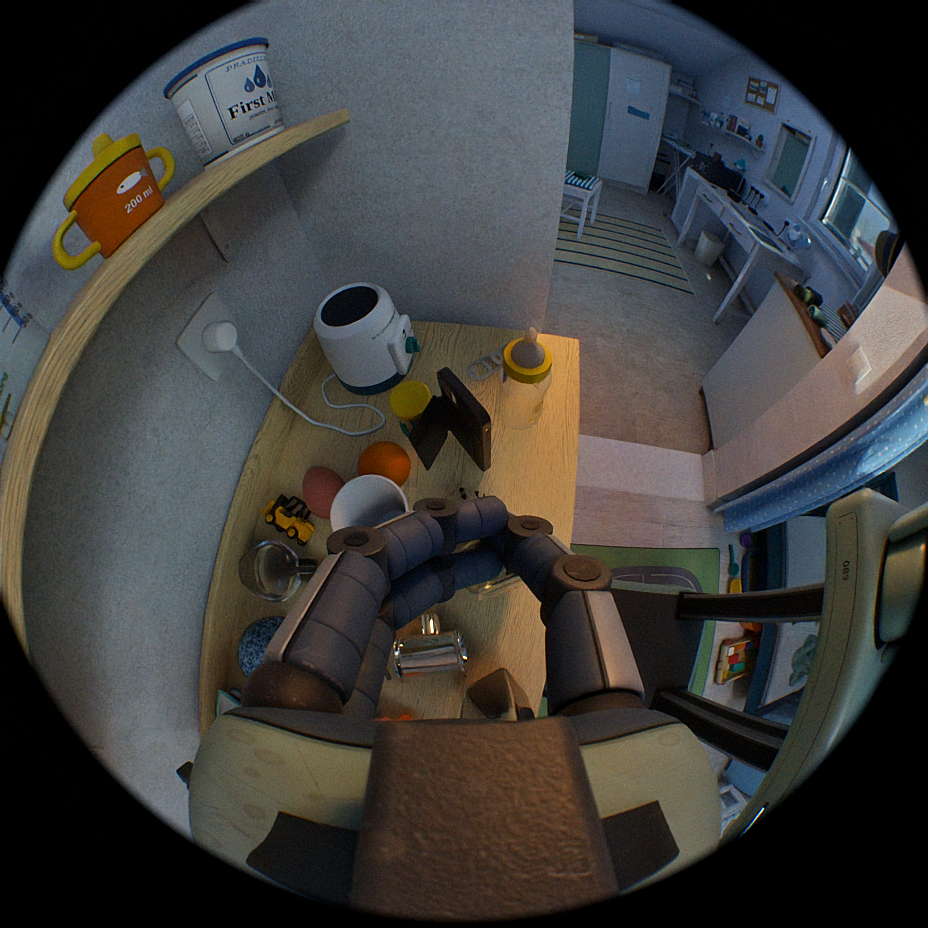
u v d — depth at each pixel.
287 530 0.381
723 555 1.054
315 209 0.364
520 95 0.188
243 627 0.328
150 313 0.196
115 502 0.179
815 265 0.822
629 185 2.591
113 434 0.177
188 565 0.282
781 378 0.738
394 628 0.091
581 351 1.570
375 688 0.061
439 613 0.337
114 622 0.145
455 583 0.113
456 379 0.293
